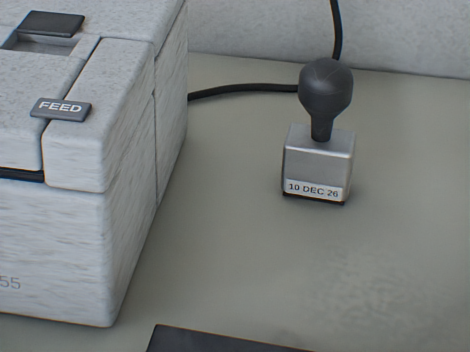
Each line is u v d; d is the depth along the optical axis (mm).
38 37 478
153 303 461
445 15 653
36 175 400
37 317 442
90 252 413
